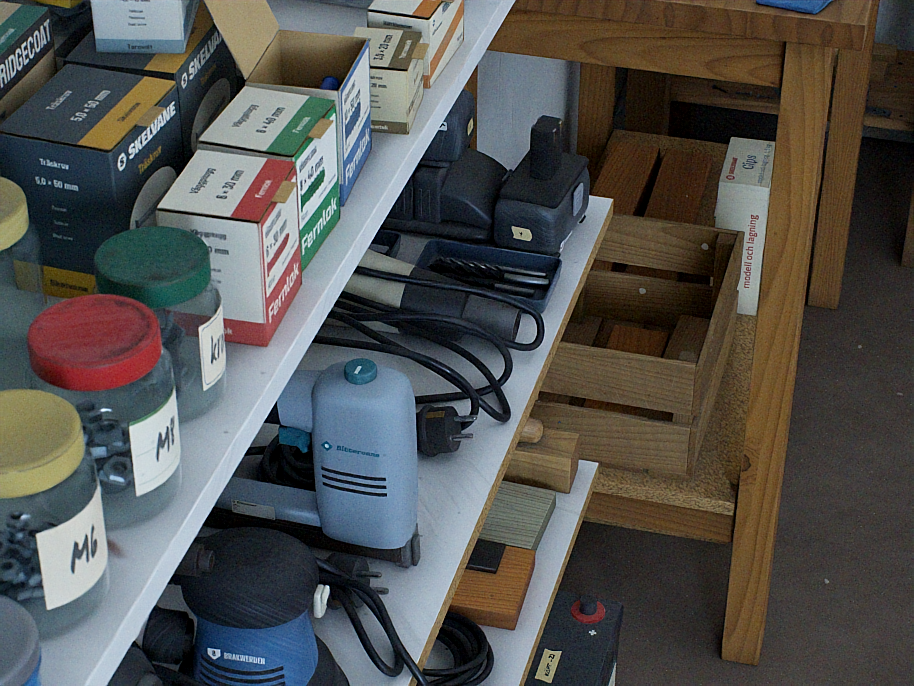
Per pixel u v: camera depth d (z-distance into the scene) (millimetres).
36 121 1102
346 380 1404
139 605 938
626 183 2836
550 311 1766
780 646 2431
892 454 2743
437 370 1604
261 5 1236
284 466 1539
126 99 1124
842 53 2806
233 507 1497
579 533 2602
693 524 2325
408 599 1456
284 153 1120
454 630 1894
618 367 2255
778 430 2207
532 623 1902
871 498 2665
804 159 2018
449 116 1807
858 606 2490
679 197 2805
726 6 1923
